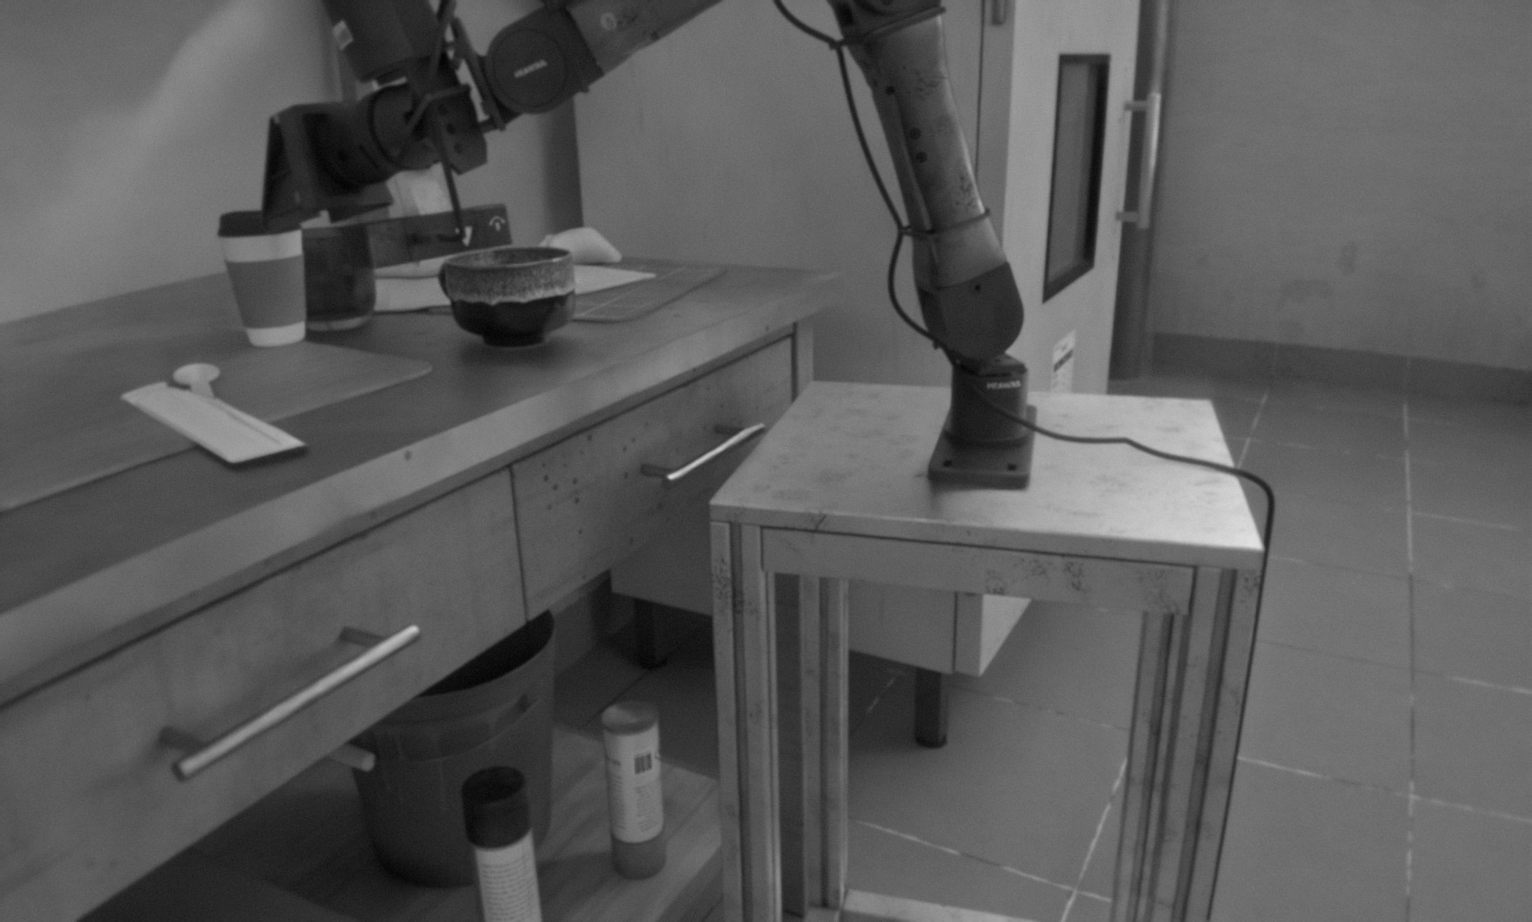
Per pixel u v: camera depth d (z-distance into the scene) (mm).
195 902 1083
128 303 1153
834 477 852
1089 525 753
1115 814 1651
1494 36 3227
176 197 1269
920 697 1801
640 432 954
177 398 760
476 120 747
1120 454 886
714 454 988
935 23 764
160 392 775
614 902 1250
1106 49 1841
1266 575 2394
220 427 699
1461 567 2397
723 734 876
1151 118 2009
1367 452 3114
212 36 1273
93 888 556
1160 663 1084
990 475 825
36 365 889
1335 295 3703
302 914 1071
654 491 988
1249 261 3803
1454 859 1510
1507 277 3422
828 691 1192
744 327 1032
